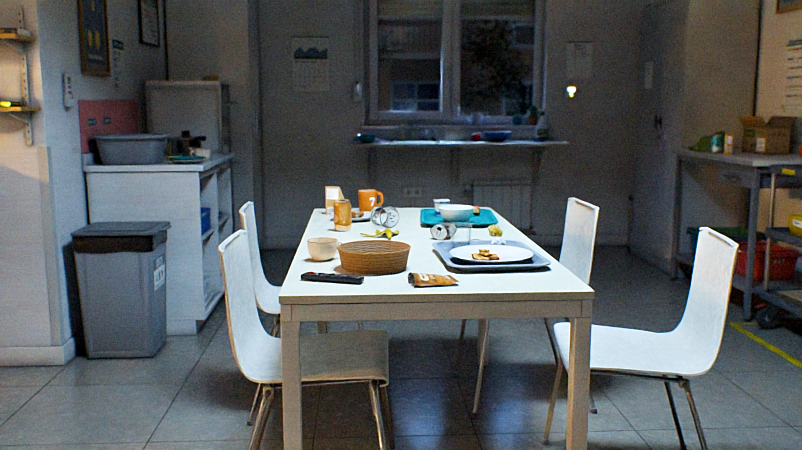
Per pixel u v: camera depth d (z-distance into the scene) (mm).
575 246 3281
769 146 4634
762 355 3747
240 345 2389
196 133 4957
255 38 6069
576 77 6410
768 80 5084
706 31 5155
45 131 3469
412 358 3715
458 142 6144
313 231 2886
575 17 6336
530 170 6514
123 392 3285
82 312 3665
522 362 3655
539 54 6466
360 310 1946
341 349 2480
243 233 2498
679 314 4474
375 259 2141
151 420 2995
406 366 3603
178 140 4609
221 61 5666
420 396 3235
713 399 3195
